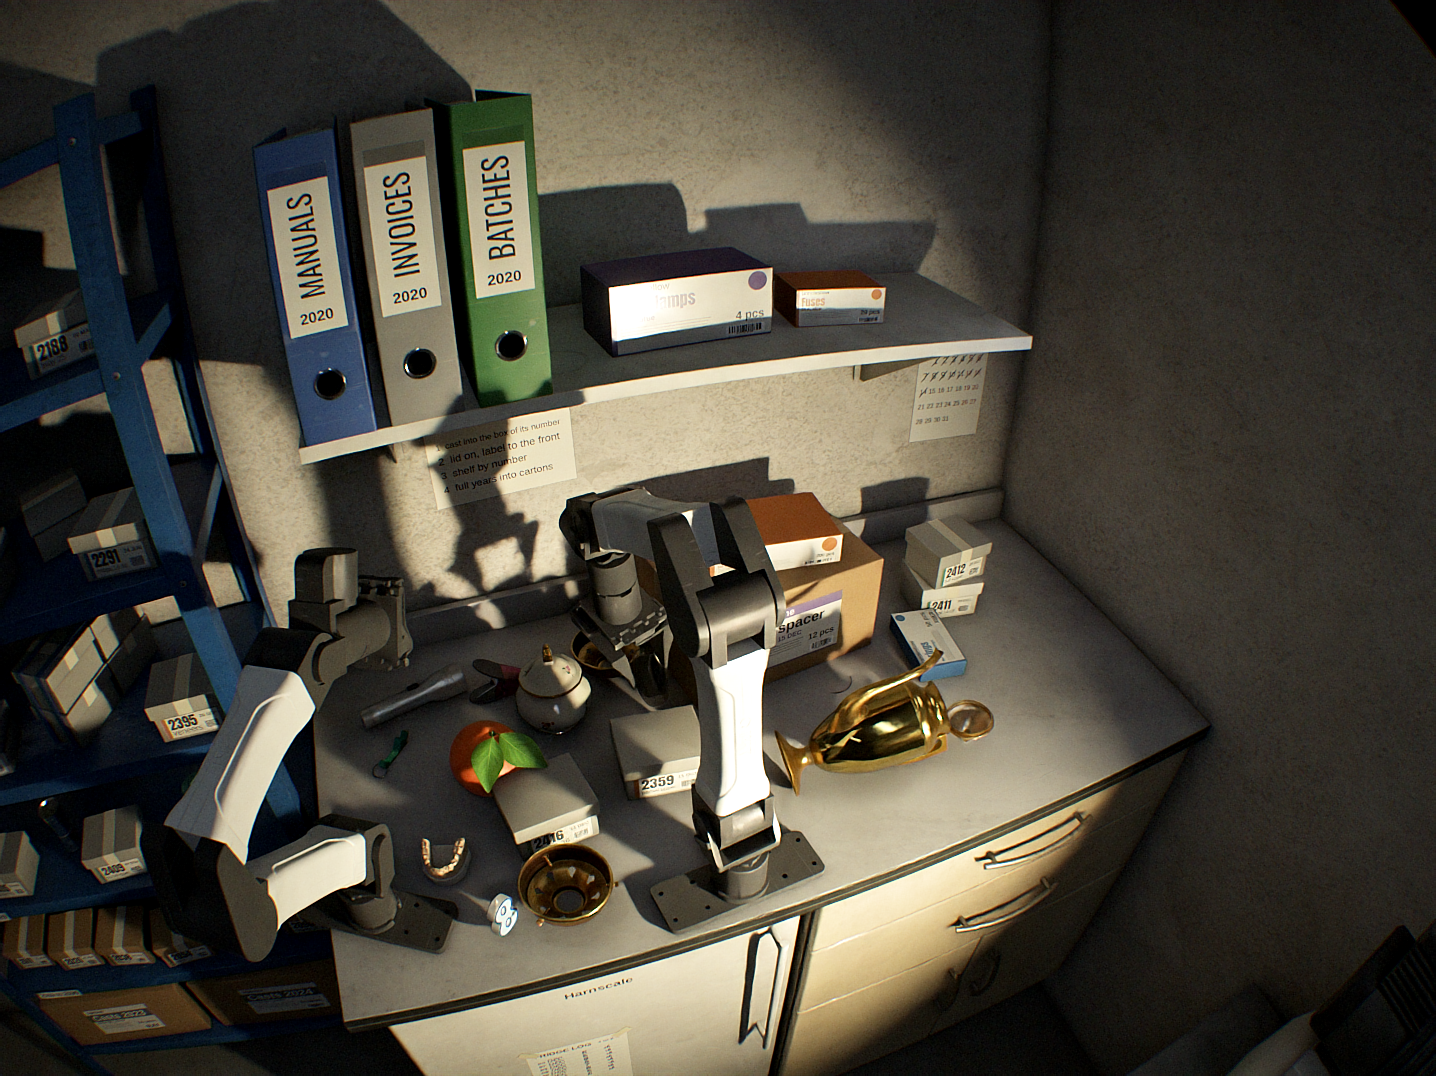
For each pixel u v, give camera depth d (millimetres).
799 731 1186
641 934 940
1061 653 1294
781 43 966
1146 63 887
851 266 1214
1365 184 630
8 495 940
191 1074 1529
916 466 1490
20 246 758
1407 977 521
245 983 1298
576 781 1040
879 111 1067
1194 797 1211
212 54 732
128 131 646
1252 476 983
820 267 1200
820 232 1165
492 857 1025
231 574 1166
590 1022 1065
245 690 698
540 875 981
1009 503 1577
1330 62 586
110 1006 1225
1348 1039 574
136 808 1102
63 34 612
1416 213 571
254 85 782
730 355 948
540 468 1251
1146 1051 1365
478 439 1189
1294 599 949
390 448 972
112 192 782
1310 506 889
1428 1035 495
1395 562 759
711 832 906
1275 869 1031
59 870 1063
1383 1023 539
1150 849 1336
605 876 974
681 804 1091
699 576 753
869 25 976
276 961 1255
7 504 946
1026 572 1466
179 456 1031
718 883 959
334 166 653
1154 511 1200
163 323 807
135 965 1200
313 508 1158
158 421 990
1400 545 746
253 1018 1373
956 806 1069
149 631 1085
